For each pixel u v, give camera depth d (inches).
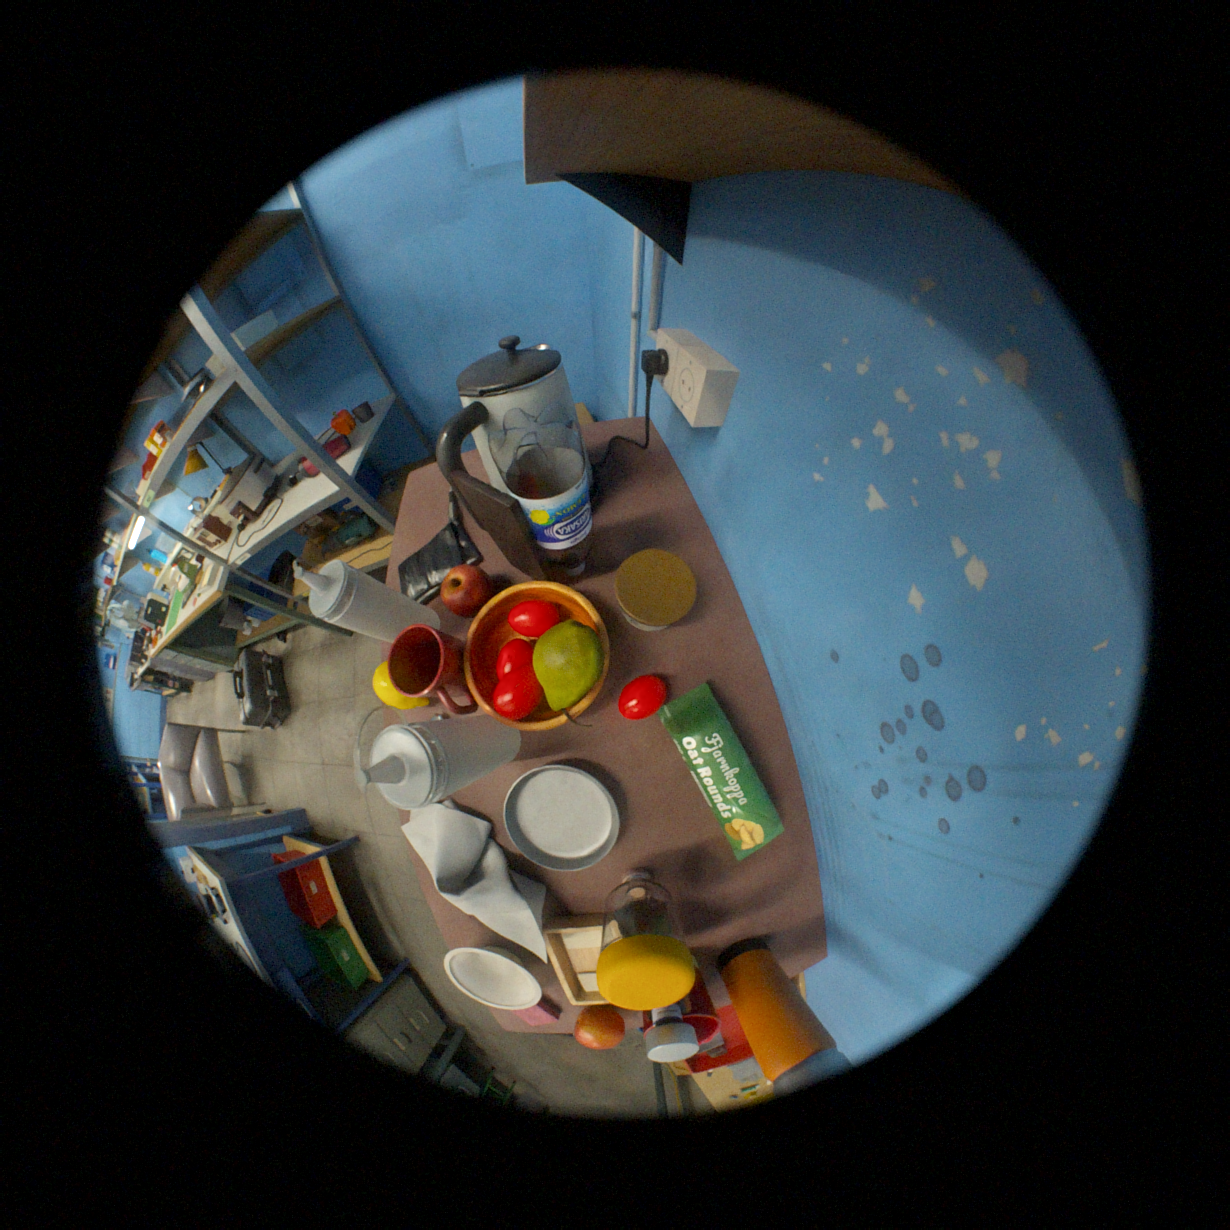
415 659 10.08
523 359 7.87
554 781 9.99
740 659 12.54
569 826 9.21
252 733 31.12
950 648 3.68
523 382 7.68
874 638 6.06
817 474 6.86
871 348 3.45
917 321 2.06
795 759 10.70
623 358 21.42
